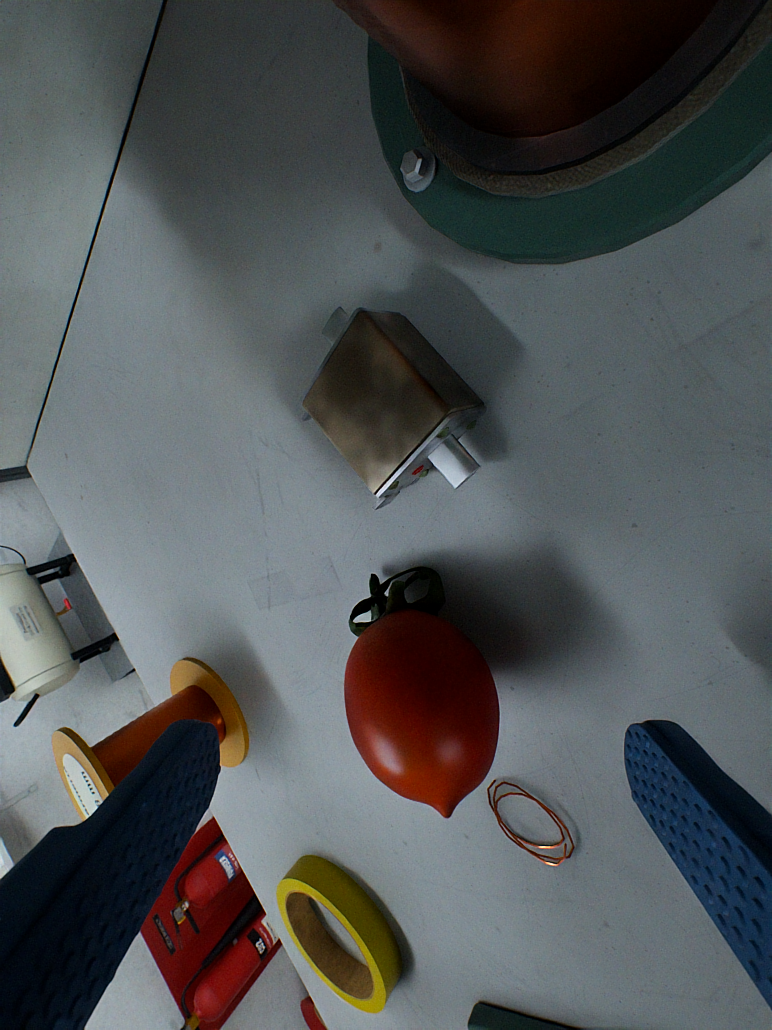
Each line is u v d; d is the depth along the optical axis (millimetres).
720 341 123
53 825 1867
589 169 115
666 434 136
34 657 1741
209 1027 1861
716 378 126
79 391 341
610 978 202
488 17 75
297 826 326
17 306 291
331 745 276
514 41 81
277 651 282
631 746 124
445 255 159
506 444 165
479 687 154
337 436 171
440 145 134
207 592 312
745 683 141
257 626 288
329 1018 381
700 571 140
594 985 208
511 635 184
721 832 89
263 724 315
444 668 152
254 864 385
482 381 164
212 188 213
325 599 244
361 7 77
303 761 299
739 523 132
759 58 98
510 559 176
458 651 160
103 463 349
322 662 260
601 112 108
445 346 168
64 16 187
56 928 74
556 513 161
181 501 300
